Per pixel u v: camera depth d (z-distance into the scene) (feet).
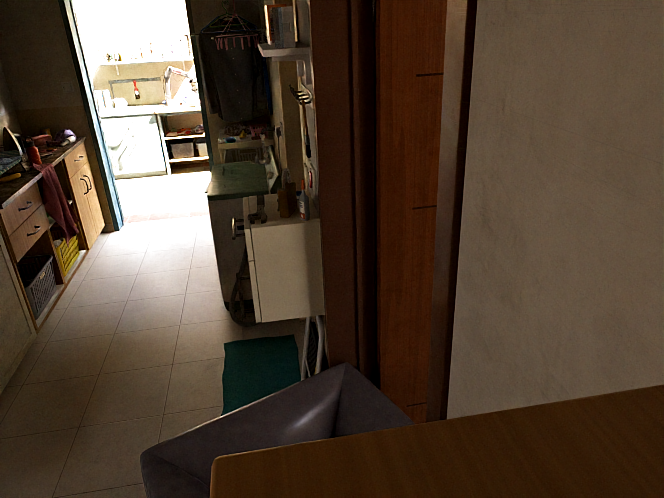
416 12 4.079
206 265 13.029
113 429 7.967
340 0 4.074
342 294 5.238
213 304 11.264
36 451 7.628
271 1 8.667
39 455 7.555
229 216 9.851
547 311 1.127
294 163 9.085
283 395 5.064
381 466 0.280
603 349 0.950
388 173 4.609
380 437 0.299
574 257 1.007
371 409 4.877
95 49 19.620
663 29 0.736
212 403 8.401
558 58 0.988
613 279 0.901
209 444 4.599
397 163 4.586
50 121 13.792
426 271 5.136
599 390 0.975
